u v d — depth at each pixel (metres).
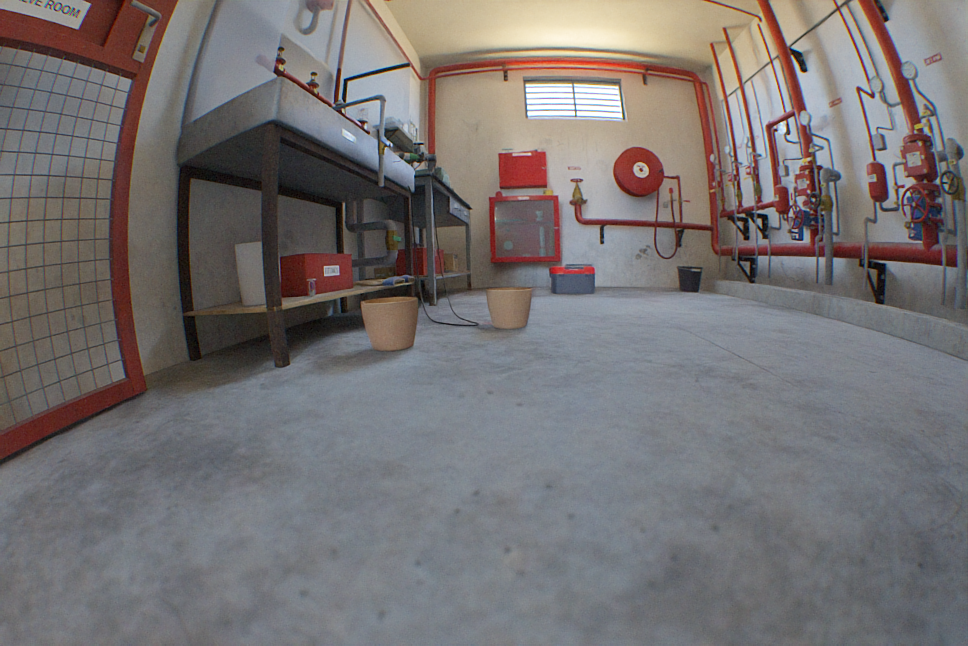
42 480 0.156
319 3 1.141
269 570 0.207
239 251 0.806
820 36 0.951
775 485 0.274
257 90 0.655
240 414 0.521
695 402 0.536
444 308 1.998
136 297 0.674
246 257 0.816
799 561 0.163
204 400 0.569
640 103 3.117
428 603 0.200
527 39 2.785
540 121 3.335
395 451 0.436
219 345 1.062
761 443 0.366
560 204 3.509
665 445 0.411
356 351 1.004
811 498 0.231
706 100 2.957
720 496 0.286
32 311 0.293
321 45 1.405
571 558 0.243
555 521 0.294
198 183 0.877
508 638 0.168
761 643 0.109
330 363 0.873
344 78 1.696
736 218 2.545
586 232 3.534
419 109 3.289
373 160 1.283
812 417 0.397
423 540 0.272
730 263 3.238
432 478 0.375
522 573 0.231
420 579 0.225
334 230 1.909
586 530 0.277
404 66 1.648
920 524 0.100
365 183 1.509
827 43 0.926
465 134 3.470
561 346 0.997
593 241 3.544
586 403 0.578
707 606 0.161
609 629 0.166
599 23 2.364
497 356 0.912
